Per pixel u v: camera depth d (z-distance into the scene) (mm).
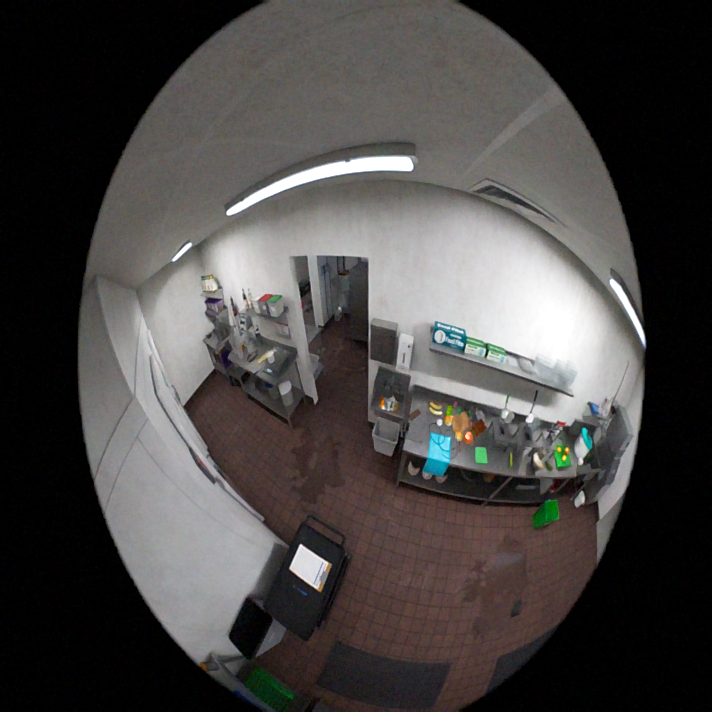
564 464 1026
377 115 264
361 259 5193
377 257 1649
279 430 2883
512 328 1352
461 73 77
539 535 1109
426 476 2016
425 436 1780
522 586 745
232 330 3435
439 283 1524
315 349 4423
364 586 1390
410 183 1210
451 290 1503
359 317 4101
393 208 1372
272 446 2663
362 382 3650
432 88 136
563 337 1027
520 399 1601
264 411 3143
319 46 64
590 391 891
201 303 3116
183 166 151
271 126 230
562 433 1327
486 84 70
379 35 52
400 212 1367
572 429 1219
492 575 1110
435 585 1284
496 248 1136
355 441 2782
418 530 1815
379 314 1931
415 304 1719
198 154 160
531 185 295
